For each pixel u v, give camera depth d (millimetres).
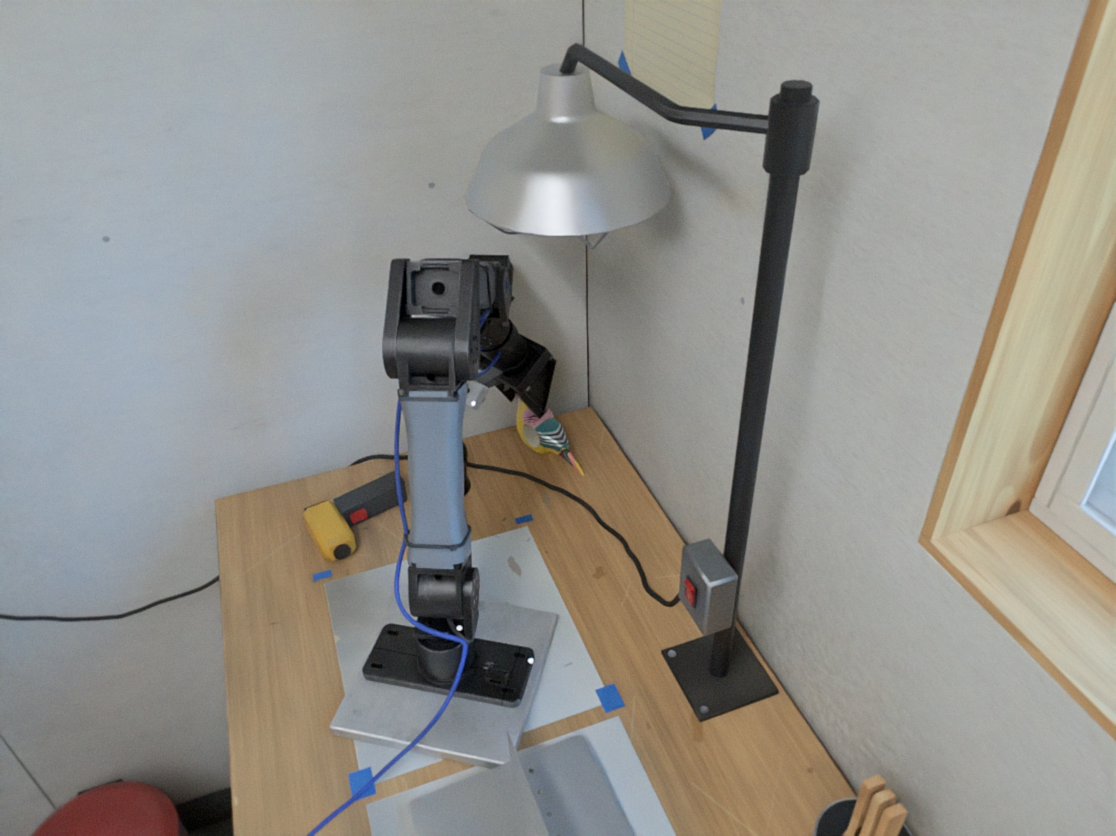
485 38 1052
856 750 857
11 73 902
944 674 692
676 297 1012
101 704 1445
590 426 1355
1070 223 518
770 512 913
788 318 789
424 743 896
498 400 1377
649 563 1116
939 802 741
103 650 1381
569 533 1165
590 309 1324
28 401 1107
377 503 1192
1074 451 634
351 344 1226
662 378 1112
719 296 908
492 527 1178
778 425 853
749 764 886
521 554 1133
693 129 876
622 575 1101
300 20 969
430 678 942
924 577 687
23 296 1032
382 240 1153
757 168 779
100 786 1419
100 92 940
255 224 1081
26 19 880
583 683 969
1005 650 617
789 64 697
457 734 903
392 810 856
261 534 1181
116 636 1375
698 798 859
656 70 921
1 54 889
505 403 1385
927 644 704
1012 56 494
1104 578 635
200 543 1329
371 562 1132
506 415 1400
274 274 1127
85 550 1264
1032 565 647
